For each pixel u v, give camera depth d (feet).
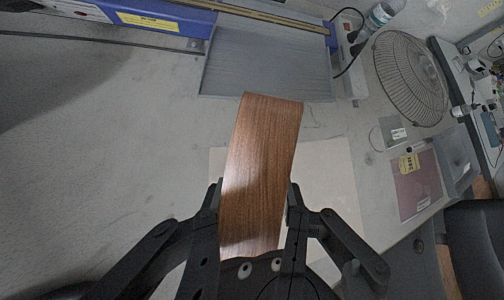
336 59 1.599
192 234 0.210
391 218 1.068
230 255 0.246
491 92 2.840
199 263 0.173
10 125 0.486
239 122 0.325
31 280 0.418
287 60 1.057
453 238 1.936
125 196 0.505
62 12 0.606
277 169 0.325
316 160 1.043
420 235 2.007
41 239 0.435
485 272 1.587
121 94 0.632
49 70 0.558
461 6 2.498
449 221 2.106
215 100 0.909
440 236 2.294
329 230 0.291
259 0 1.155
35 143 0.484
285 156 0.337
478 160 2.009
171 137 0.691
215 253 0.185
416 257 1.780
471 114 2.287
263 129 0.337
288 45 1.117
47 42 0.590
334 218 0.319
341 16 1.985
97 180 0.494
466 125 2.275
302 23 1.279
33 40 0.580
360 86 1.446
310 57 1.165
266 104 0.351
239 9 1.039
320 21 1.404
